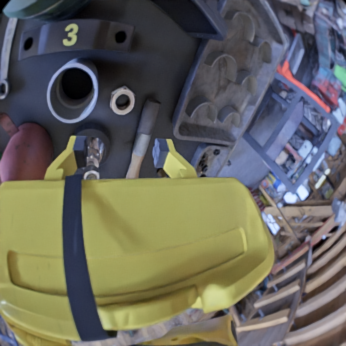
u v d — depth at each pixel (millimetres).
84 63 81
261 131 2227
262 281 4024
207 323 91
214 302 51
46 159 114
